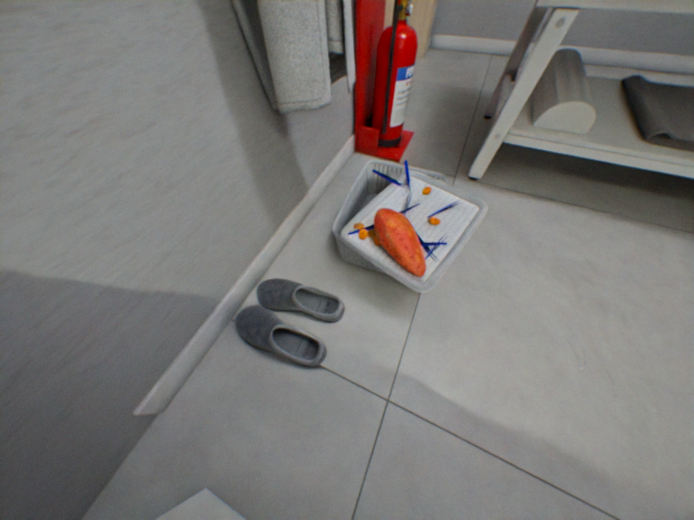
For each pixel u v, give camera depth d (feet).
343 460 1.538
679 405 1.642
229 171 1.550
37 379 1.000
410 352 1.896
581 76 2.458
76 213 0.932
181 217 1.350
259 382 1.811
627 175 2.992
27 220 0.822
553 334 1.936
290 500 1.442
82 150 0.887
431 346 1.916
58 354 1.037
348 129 3.089
